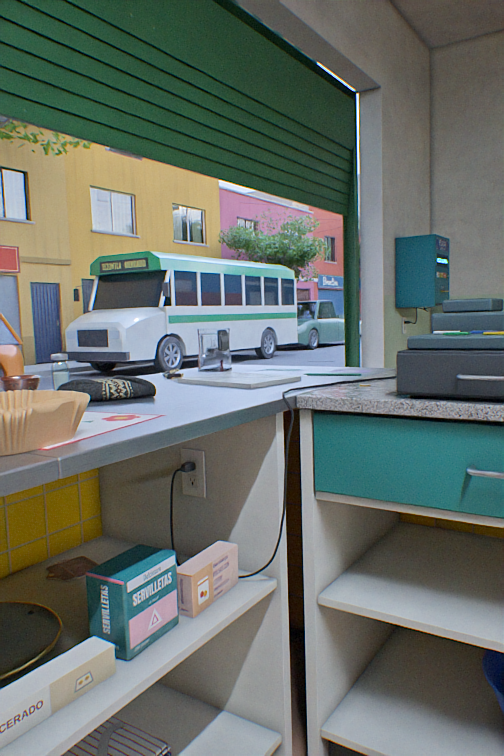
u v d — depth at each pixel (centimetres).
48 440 85.0
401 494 122.5
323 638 140.9
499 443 111.0
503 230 423.5
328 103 339.1
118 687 97.3
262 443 134.0
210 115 252.2
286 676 138.7
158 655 106.2
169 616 113.9
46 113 186.6
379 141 364.1
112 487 162.2
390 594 136.9
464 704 148.0
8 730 84.9
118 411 116.2
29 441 81.8
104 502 164.6
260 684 141.6
